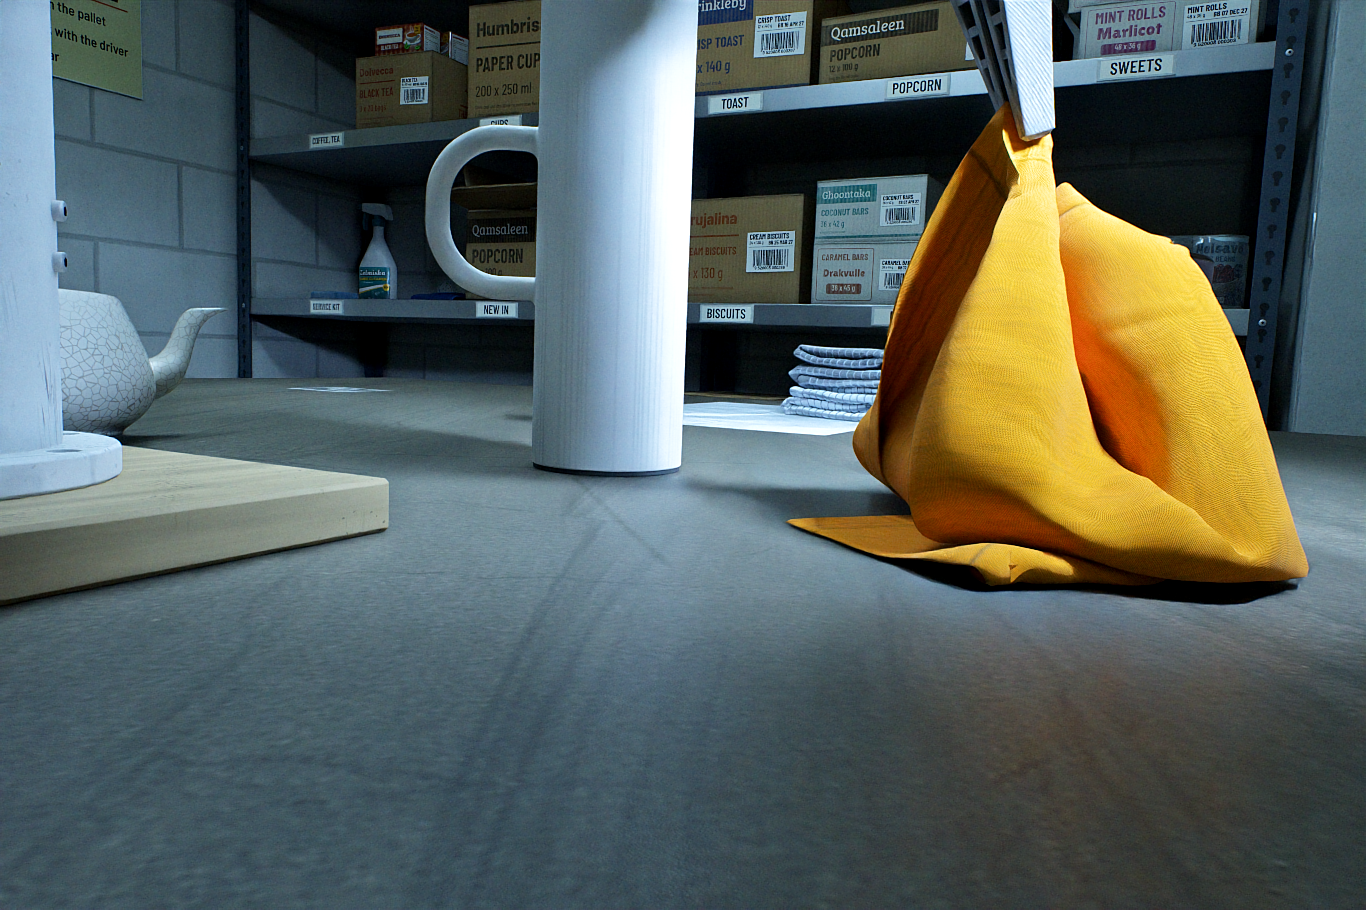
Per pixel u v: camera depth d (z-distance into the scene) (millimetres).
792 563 295
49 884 109
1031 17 341
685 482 472
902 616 238
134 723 155
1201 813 138
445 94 2161
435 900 109
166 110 2209
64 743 146
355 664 187
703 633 217
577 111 465
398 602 233
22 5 263
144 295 2198
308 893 109
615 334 474
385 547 295
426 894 110
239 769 140
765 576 276
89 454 275
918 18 1640
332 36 2606
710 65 1844
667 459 497
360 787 135
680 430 510
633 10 458
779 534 343
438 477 456
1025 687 189
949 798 139
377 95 2182
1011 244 325
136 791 132
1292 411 1391
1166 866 122
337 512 298
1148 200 1873
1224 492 274
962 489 290
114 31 2085
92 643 193
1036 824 132
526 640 207
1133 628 235
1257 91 1490
